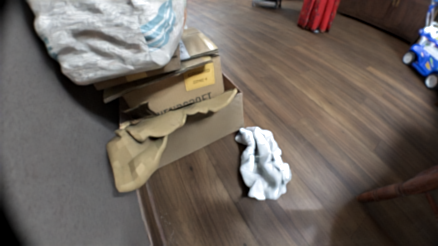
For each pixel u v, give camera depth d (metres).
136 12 0.193
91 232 0.183
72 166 0.214
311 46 1.345
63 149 0.208
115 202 0.293
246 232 0.423
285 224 0.437
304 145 0.640
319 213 0.455
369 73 1.075
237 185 0.527
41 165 0.150
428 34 0.961
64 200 0.165
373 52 1.383
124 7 0.185
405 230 0.375
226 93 0.470
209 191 0.509
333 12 1.481
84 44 0.198
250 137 0.582
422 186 0.270
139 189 0.433
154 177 0.532
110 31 0.194
